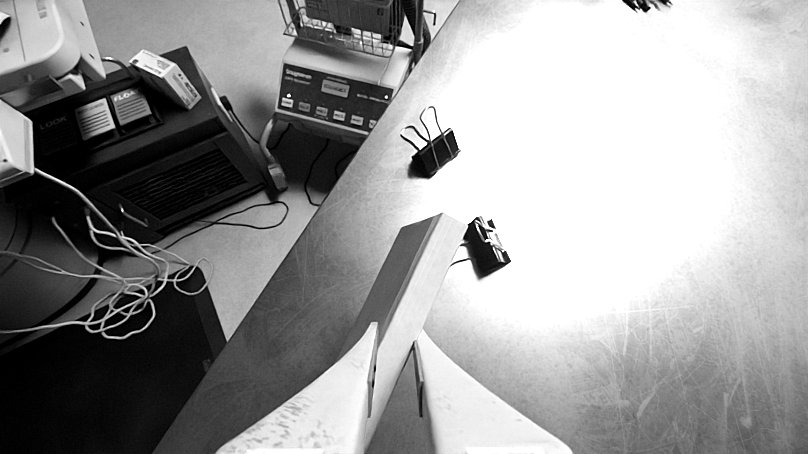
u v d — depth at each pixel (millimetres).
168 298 1186
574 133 412
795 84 441
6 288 957
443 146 383
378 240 359
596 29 481
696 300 334
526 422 91
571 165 395
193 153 1021
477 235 343
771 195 379
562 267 348
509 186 384
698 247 356
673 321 327
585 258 351
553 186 384
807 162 396
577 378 308
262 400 301
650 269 347
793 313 330
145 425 1037
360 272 346
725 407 299
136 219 1077
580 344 319
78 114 901
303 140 1457
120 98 921
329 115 1072
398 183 386
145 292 1173
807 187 383
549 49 466
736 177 388
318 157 1418
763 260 350
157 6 1787
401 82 1049
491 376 308
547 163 396
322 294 337
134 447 1015
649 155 400
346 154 1429
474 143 407
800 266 348
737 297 336
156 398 1066
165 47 1671
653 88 439
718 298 335
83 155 906
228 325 1162
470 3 503
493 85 442
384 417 296
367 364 127
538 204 375
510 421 91
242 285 1215
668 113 423
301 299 335
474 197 379
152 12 1769
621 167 393
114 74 1016
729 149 403
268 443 82
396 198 378
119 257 1256
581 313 330
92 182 948
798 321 327
